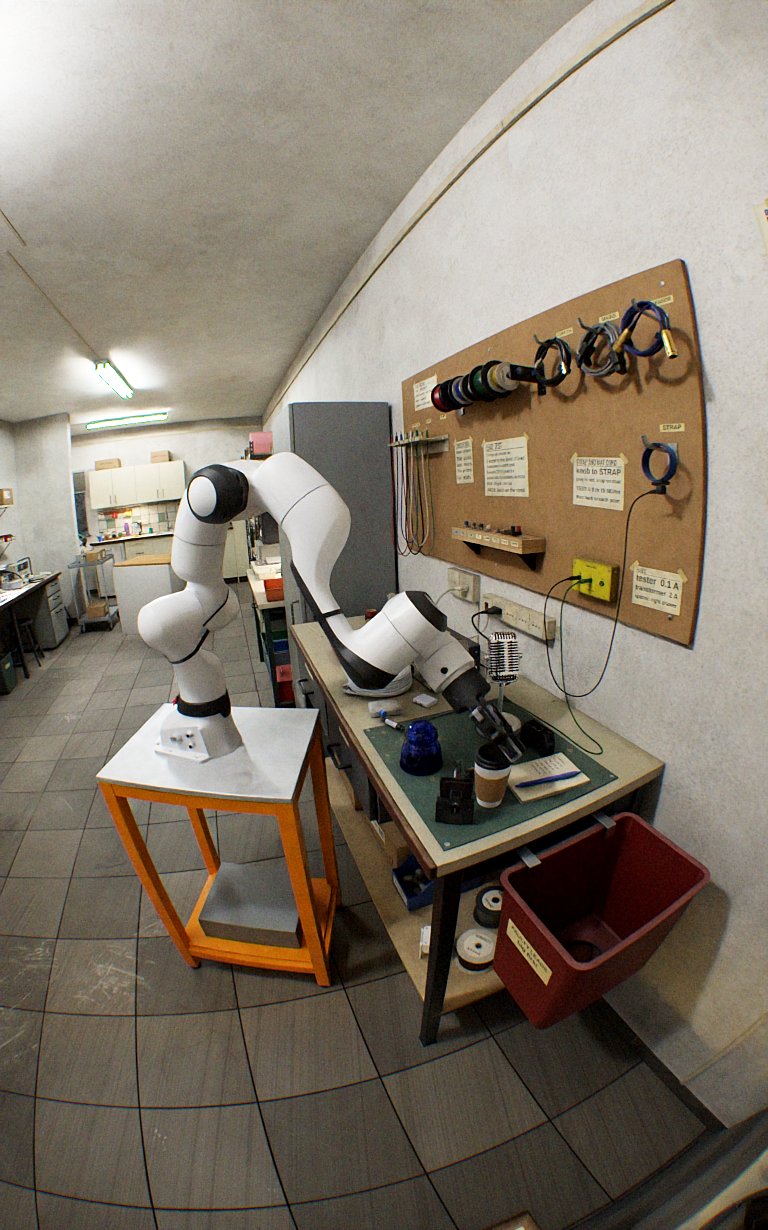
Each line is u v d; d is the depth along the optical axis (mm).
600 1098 516
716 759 618
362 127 954
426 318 1464
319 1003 968
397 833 1304
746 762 553
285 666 2965
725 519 587
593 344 728
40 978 852
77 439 6196
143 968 1018
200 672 935
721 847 577
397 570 2076
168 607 869
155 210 1278
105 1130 403
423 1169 412
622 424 755
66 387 3526
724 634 609
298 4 407
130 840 906
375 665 689
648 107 401
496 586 1312
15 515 4471
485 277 1085
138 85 585
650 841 631
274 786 869
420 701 1094
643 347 657
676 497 665
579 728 916
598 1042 699
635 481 752
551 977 469
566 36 427
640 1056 600
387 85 746
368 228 1674
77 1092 494
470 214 1060
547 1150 403
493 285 1061
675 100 342
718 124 304
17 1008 700
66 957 976
